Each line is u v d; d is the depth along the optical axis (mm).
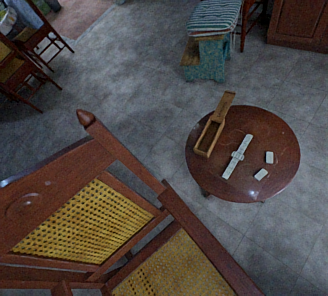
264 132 779
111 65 2294
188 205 1290
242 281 512
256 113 827
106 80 2189
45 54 2978
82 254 660
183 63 1576
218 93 1629
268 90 1497
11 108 2555
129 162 515
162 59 2055
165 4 2558
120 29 2620
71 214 530
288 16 1409
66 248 595
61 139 1971
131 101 1906
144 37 2352
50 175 420
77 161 437
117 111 1902
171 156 1494
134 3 2843
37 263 549
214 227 1183
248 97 1523
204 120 891
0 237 438
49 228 516
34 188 417
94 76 2299
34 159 1960
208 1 1374
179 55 2001
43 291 1325
